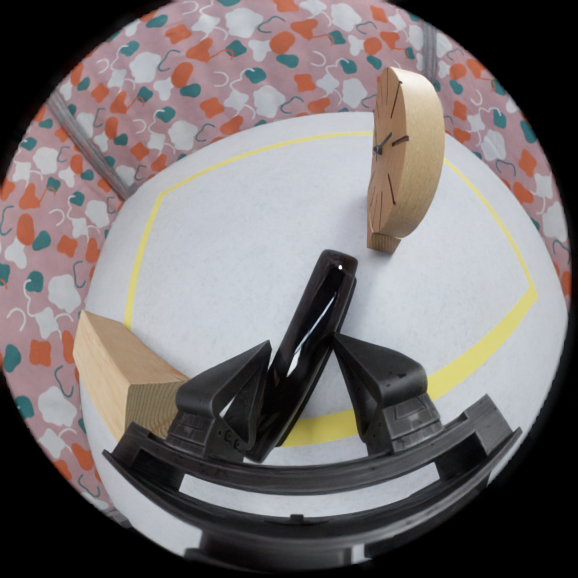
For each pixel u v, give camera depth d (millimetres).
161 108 301
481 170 204
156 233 303
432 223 181
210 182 332
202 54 182
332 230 209
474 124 161
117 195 473
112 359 100
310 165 282
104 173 368
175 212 316
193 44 137
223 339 180
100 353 102
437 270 155
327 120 397
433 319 136
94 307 277
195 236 261
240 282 205
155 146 416
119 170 420
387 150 98
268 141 374
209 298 206
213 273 220
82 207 301
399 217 98
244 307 191
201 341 184
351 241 197
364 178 241
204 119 397
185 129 411
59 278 214
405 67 192
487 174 194
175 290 224
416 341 133
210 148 460
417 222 94
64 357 177
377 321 153
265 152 342
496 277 119
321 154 295
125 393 81
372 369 54
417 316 143
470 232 158
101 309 263
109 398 81
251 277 205
